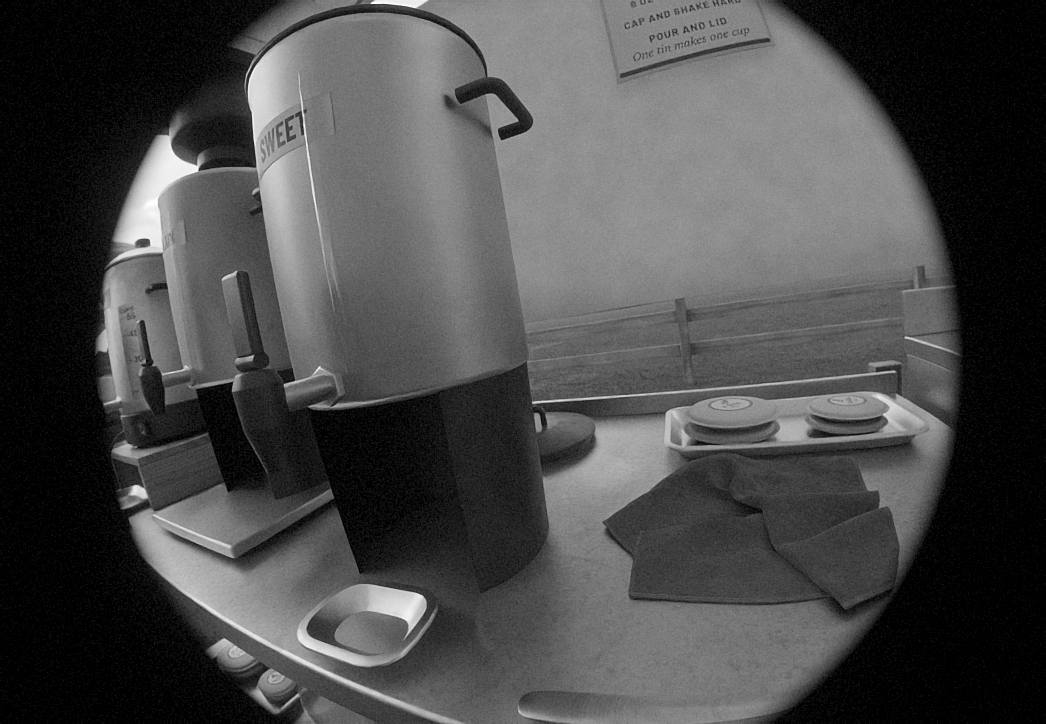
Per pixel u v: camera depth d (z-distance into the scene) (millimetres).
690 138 715
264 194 303
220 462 596
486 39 815
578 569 345
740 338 3772
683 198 741
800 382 652
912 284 3074
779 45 614
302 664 265
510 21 788
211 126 496
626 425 718
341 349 288
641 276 798
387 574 379
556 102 790
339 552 432
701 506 400
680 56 665
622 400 779
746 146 678
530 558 368
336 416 427
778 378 3463
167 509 543
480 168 330
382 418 492
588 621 280
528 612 300
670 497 423
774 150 658
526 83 804
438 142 295
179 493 669
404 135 280
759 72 640
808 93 615
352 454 443
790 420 584
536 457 396
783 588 264
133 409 666
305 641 268
